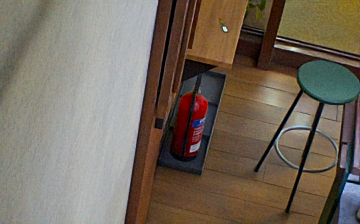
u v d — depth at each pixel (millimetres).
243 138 5181
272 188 4897
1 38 1272
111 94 2570
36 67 1541
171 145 4952
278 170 5014
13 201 1605
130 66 2853
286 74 5710
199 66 4297
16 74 1412
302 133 5288
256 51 5751
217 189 4834
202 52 4218
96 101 2320
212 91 5453
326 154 5173
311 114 5436
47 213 1984
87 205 2619
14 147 1517
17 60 1396
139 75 3171
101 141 2596
